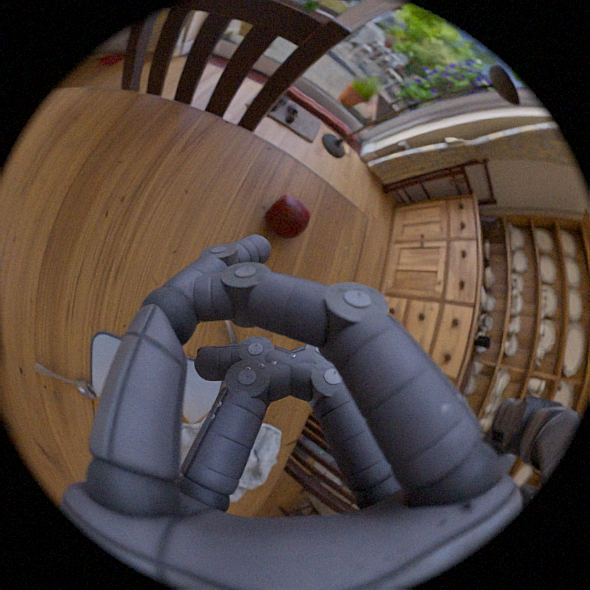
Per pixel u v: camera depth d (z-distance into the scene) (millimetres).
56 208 109
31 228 78
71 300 149
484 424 688
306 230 346
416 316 1343
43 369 97
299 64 153
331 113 1174
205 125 220
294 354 94
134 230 199
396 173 1402
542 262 588
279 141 1066
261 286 64
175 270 240
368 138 1420
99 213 162
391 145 1217
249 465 271
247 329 306
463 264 1081
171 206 223
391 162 1304
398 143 1149
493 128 417
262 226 302
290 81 192
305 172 332
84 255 158
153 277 223
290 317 60
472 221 1034
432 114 787
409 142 1085
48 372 104
